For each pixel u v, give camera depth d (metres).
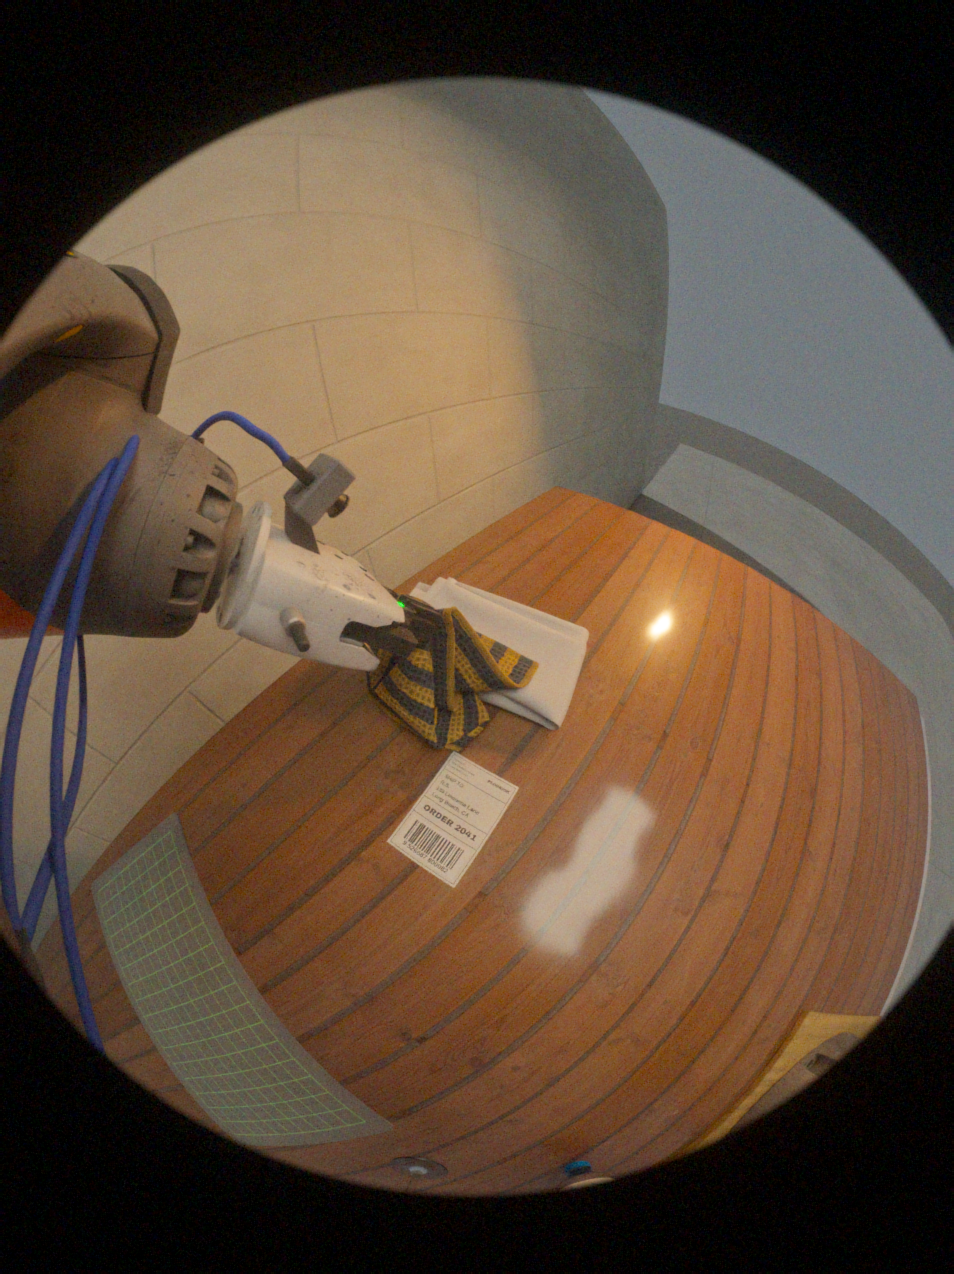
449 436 0.579
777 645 0.366
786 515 2.534
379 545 0.584
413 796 0.283
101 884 0.130
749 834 0.210
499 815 0.267
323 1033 0.107
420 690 0.291
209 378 0.205
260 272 0.149
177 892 0.175
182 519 0.083
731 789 0.248
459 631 0.296
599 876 0.219
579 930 0.187
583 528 0.584
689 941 0.155
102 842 0.217
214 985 0.110
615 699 0.340
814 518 2.637
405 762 0.307
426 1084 0.075
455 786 0.288
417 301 0.337
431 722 0.296
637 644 0.390
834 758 0.228
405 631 0.211
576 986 0.149
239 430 0.279
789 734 0.271
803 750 0.251
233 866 0.217
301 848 0.242
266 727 0.334
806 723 0.274
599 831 0.248
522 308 0.495
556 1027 0.121
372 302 0.291
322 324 0.267
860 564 1.941
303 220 0.116
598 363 0.884
